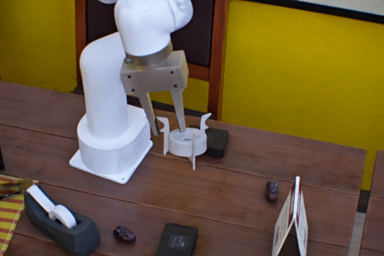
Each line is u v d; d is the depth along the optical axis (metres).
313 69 2.313
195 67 2.236
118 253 1.545
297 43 2.269
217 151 1.716
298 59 2.304
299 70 2.328
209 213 1.617
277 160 1.721
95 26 2.258
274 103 2.433
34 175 1.689
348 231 1.583
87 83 1.563
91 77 1.543
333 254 1.542
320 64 2.295
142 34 1.308
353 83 2.306
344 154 1.734
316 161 1.719
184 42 2.197
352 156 1.729
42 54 2.553
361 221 2.599
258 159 1.723
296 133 2.486
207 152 1.724
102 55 1.527
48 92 1.876
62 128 1.790
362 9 2.115
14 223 1.593
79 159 1.715
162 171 1.698
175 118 1.813
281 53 2.307
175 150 1.436
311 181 1.678
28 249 1.549
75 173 1.693
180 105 1.426
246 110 2.480
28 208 1.574
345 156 1.729
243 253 1.546
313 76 2.329
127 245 1.559
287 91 2.390
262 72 2.369
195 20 2.149
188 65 2.240
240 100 2.461
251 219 1.606
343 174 1.692
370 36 2.188
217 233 1.581
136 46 1.323
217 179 1.682
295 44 2.273
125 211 1.620
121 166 1.676
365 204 2.594
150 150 1.742
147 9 1.296
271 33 2.271
